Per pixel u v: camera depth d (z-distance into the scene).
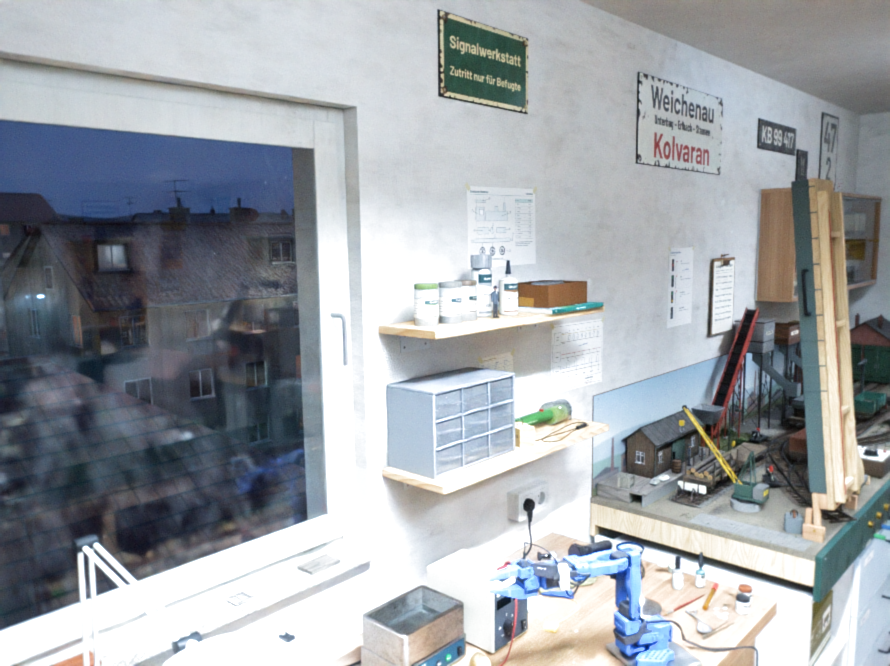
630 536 2.477
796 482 2.575
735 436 3.183
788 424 3.364
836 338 2.031
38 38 1.139
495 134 1.963
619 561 1.518
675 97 2.681
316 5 1.511
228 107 1.434
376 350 1.711
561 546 2.209
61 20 1.161
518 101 2.013
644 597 1.892
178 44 1.304
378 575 1.775
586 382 2.400
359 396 1.713
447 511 1.943
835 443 2.058
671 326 2.821
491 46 1.912
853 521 2.238
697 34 2.588
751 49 2.813
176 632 1.371
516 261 2.072
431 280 1.827
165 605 1.422
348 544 1.752
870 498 2.428
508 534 2.153
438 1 1.767
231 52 1.380
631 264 2.556
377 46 1.639
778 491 2.503
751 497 2.325
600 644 1.678
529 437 1.907
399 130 1.708
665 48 2.610
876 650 2.628
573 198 2.260
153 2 1.265
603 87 2.333
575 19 2.190
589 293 2.371
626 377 2.596
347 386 1.714
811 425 2.084
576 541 2.243
